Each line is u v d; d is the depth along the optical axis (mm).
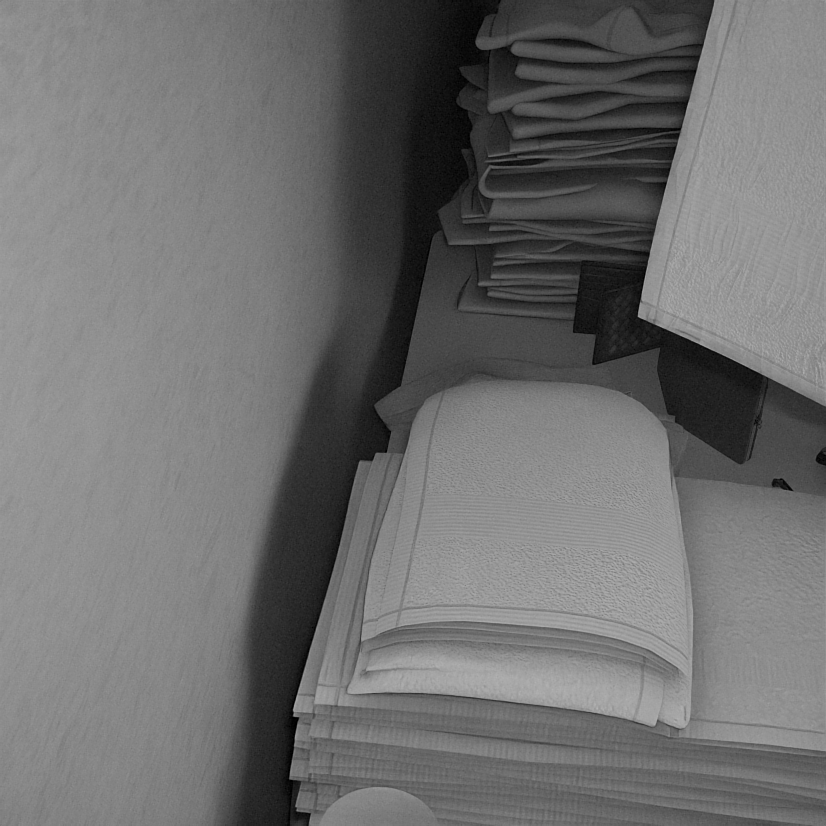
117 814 503
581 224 1423
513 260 1451
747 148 708
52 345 382
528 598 673
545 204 1368
